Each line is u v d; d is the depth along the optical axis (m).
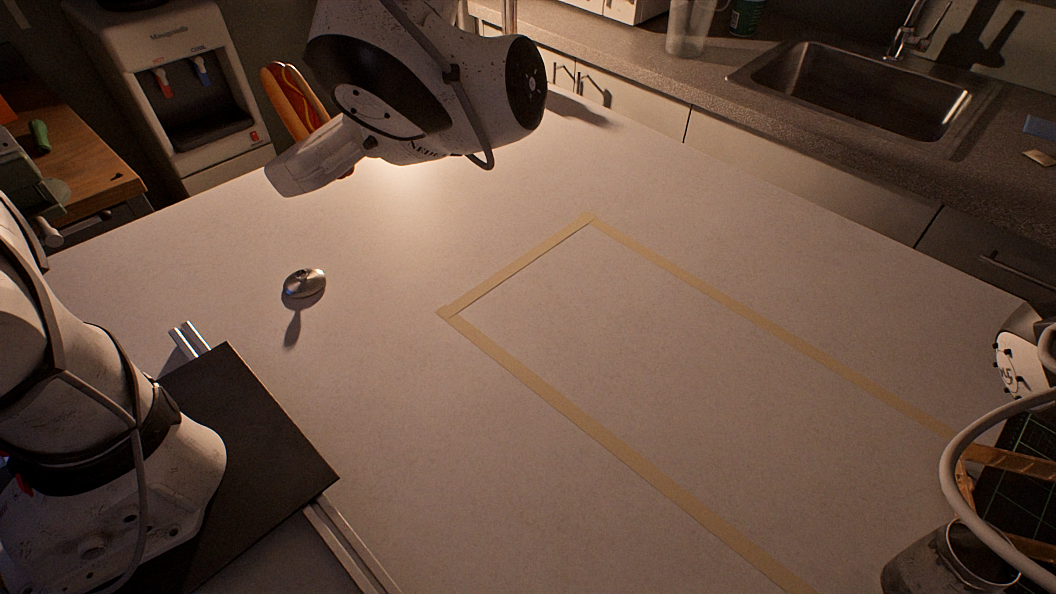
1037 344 0.374
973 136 1.207
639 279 0.933
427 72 0.386
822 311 0.892
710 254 0.980
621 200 1.083
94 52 1.544
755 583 0.610
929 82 1.405
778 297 0.911
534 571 0.614
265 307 0.872
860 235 1.025
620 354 0.823
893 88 1.464
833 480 0.694
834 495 0.681
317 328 0.845
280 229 1.002
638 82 1.485
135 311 0.861
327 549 0.625
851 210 1.275
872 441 0.733
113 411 0.454
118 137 1.814
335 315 0.864
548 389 0.778
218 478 0.636
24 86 1.498
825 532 0.650
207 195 1.066
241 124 1.728
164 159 1.679
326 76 0.382
